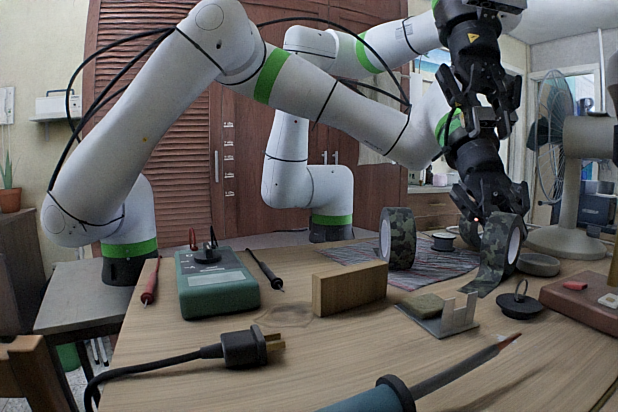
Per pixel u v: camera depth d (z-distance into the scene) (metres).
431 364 0.212
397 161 0.674
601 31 2.100
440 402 0.172
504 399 0.167
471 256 0.467
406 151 0.638
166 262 0.434
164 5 1.142
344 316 0.292
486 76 0.388
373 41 0.718
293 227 1.574
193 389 0.183
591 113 0.418
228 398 0.178
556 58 2.621
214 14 0.396
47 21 1.303
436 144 0.606
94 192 0.433
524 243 0.536
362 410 0.137
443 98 0.528
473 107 0.380
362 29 1.531
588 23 2.050
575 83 3.422
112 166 0.433
